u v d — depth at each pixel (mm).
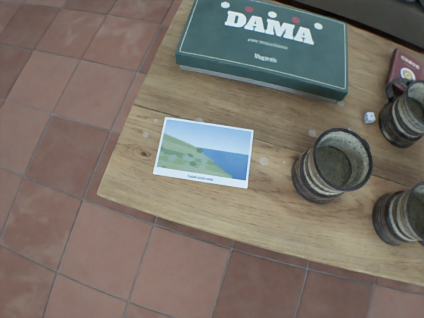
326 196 412
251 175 460
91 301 806
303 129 486
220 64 473
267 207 445
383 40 558
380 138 484
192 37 482
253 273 843
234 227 435
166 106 495
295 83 472
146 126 484
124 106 1006
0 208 885
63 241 860
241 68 470
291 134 483
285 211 443
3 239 853
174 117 489
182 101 499
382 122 483
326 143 418
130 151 470
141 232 876
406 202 362
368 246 426
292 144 478
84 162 941
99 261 845
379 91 515
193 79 513
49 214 885
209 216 440
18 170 928
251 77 488
